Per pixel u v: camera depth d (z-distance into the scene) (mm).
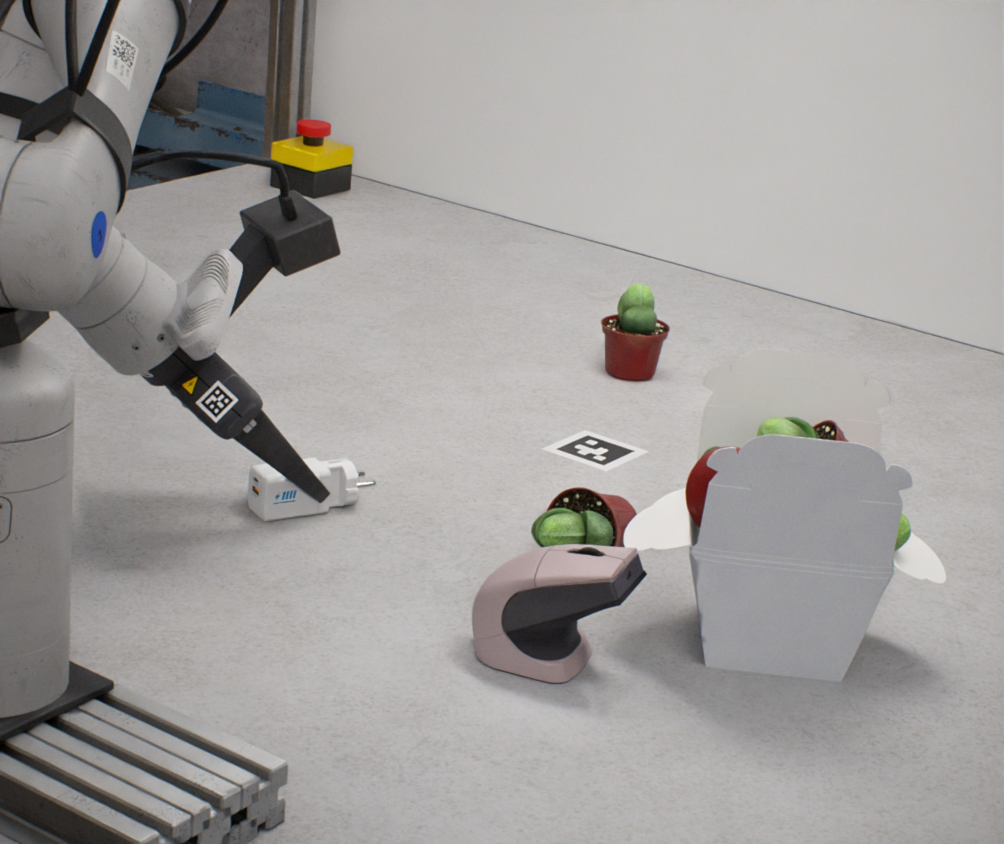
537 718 1395
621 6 2353
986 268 2182
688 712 1421
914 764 1382
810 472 1392
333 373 1967
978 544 1728
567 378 2010
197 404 1529
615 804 1304
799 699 1452
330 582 1557
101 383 1891
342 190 2550
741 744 1387
